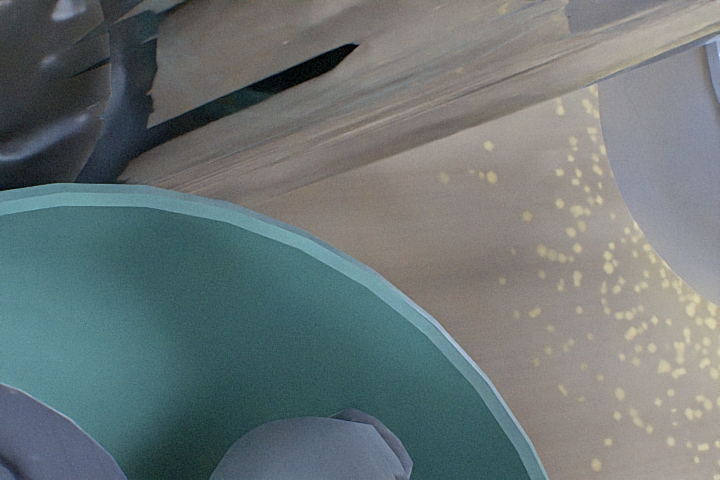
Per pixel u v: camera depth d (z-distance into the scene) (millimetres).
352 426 135
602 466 303
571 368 304
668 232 312
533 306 302
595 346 309
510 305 299
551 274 307
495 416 164
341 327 165
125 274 165
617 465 306
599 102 323
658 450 312
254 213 153
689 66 283
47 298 173
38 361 191
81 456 70
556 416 300
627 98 309
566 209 312
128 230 152
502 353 296
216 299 167
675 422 316
